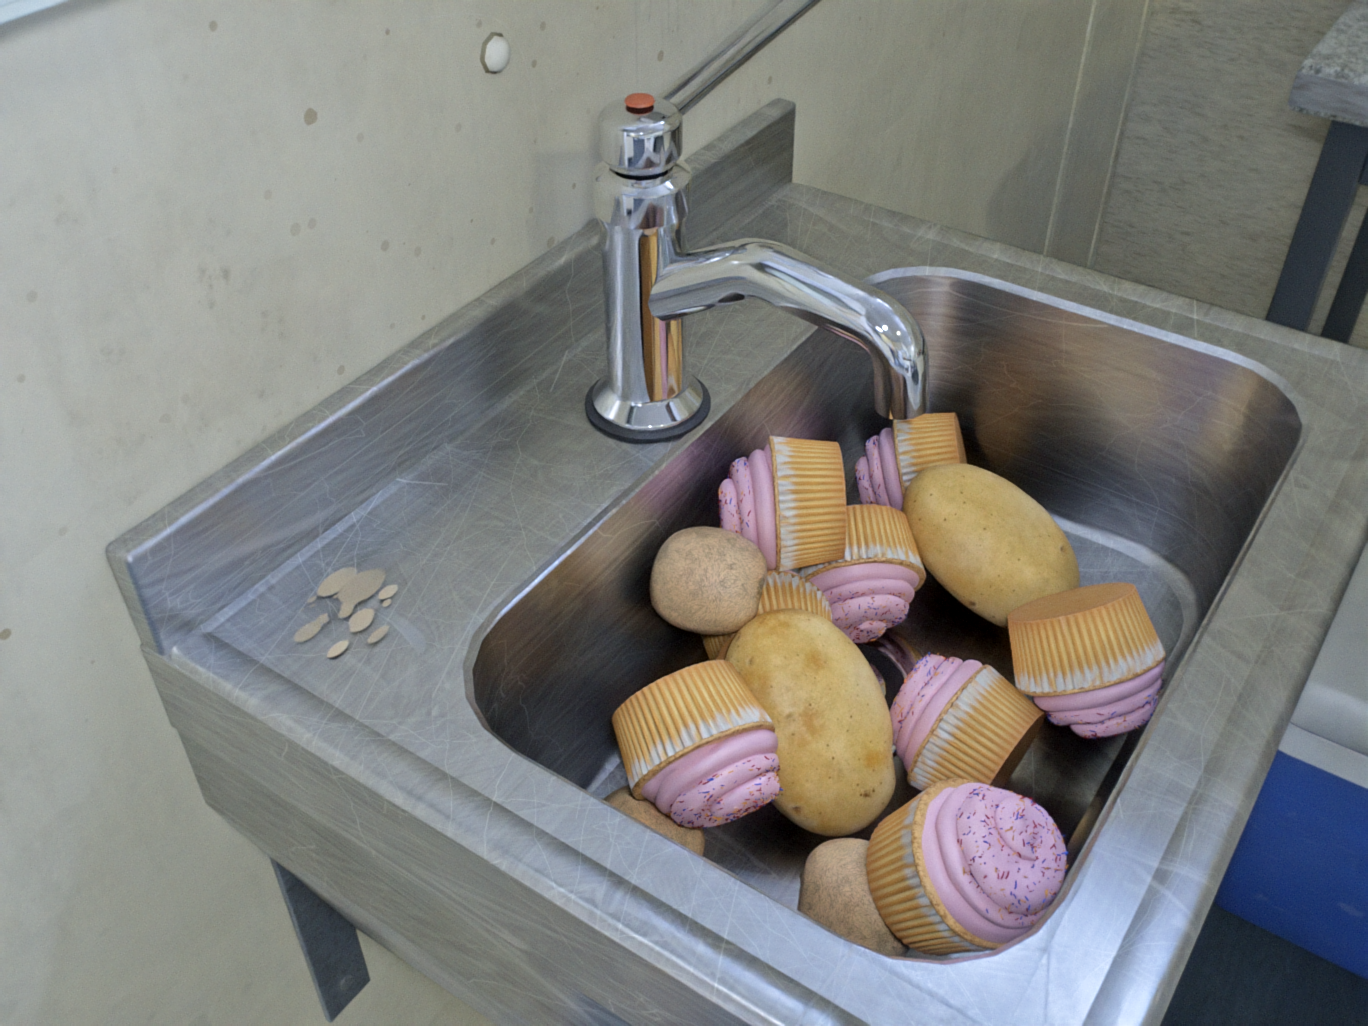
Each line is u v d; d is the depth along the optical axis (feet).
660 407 1.892
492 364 1.912
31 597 1.446
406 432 1.805
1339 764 3.845
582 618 1.798
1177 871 1.339
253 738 1.553
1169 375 2.125
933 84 3.016
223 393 1.569
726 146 2.260
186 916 1.870
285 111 1.493
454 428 1.892
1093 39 3.892
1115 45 4.100
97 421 1.434
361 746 1.465
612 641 1.883
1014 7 3.264
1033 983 1.252
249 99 1.446
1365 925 4.149
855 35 2.602
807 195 2.447
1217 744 1.468
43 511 1.418
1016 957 1.273
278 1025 2.171
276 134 1.494
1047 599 1.893
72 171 1.301
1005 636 2.151
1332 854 4.060
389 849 1.501
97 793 1.638
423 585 1.667
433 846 1.424
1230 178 4.416
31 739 1.519
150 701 1.655
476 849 1.372
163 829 1.763
